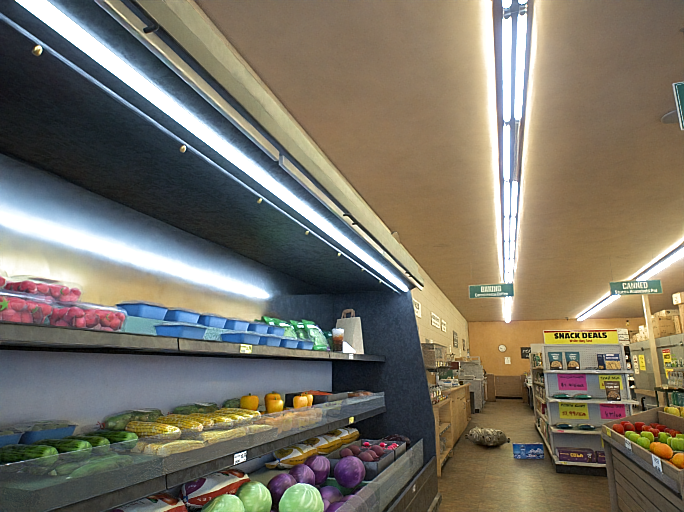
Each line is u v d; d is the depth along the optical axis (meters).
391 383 3.484
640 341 13.348
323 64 2.998
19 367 1.315
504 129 3.629
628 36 2.729
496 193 5.199
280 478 1.839
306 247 2.356
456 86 3.224
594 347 5.988
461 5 2.502
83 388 1.508
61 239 1.468
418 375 3.429
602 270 9.255
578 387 5.948
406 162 4.425
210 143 1.216
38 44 0.818
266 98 1.355
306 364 3.203
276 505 1.924
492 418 11.354
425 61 2.962
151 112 1.109
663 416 3.378
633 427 3.395
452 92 3.295
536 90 3.265
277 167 1.450
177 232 2.005
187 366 2.008
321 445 2.846
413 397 3.406
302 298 3.212
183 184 1.548
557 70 3.044
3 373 1.272
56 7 0.785
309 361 3.256
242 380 2.416
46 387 1.388
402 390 3.445
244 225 1.994
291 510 1.526
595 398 5.857
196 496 1.742
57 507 0.937
